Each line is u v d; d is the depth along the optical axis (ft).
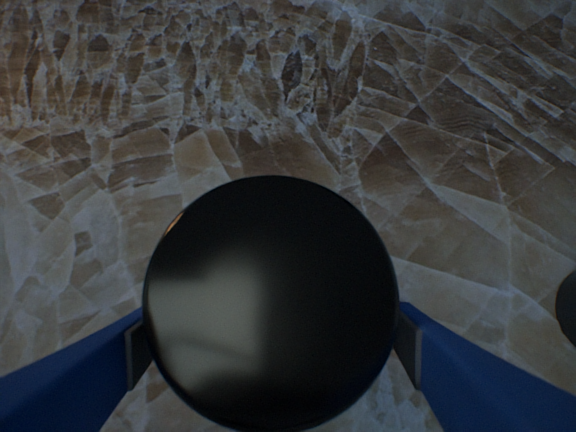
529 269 1.215
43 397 0.177
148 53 1.318
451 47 1.404
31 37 1.305
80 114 1.247
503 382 0.181
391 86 1.347
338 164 1.262
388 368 1.115
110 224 1.166
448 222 1.237
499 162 1.301
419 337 0.262
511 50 1.418
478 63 1.394
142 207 1.185
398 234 1.216
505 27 1.442
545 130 1.343
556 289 1.205
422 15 1.431
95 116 1.249
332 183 1.244
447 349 0.224
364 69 1.357
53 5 1.341
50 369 0.199
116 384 0.250
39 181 1.184
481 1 1.465
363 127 1.301
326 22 1.396
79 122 1.240
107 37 1.323
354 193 1.240
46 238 1.143
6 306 1.090
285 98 1.309
